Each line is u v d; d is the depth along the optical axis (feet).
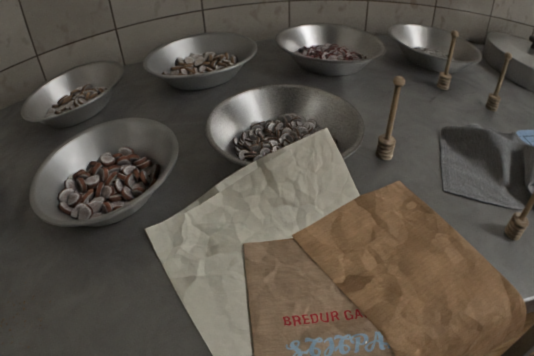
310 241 1.226
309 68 1.754
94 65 1.740
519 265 1.193
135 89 1.783
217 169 1.421
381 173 1.401
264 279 1.166
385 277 1.158
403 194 1.335
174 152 1.263
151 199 1.356
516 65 1.785
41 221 1.335
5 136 1.689
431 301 1.110
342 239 1.228
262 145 1.404
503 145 1.335
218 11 1.817
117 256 1.235
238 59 1.810
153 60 1.722
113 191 1.328
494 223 1.284
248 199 1.255
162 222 1.267
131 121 1.388
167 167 1.225
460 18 2.014
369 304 1.111
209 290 1.158
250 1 1.798
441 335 1.086
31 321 1.121
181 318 1.119
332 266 1.181
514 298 1.121
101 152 1.430
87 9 1.562
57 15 1.520
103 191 1.338
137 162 1.389
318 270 1.180
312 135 1.163
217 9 1.804
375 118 1.585
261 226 1.262
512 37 1.891
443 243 1.232
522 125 1.633
